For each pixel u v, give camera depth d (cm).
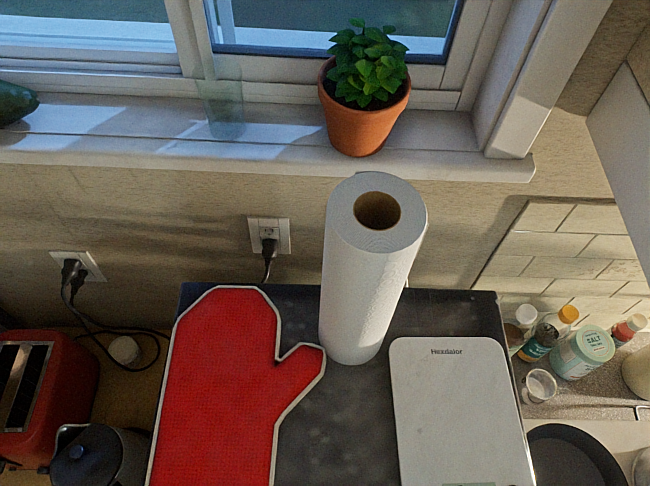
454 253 89.5
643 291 100.7
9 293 104.1
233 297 63.3
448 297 67.4
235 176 71.0
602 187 73.0
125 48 66.8
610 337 101.9
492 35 59.9
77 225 82.1
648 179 49.1
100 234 84.4
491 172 65.5
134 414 105.9
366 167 64.6
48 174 70.9
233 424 54.9
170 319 115.9
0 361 93.2
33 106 61.4
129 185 72.9
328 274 45.5
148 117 66.0
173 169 65.3
